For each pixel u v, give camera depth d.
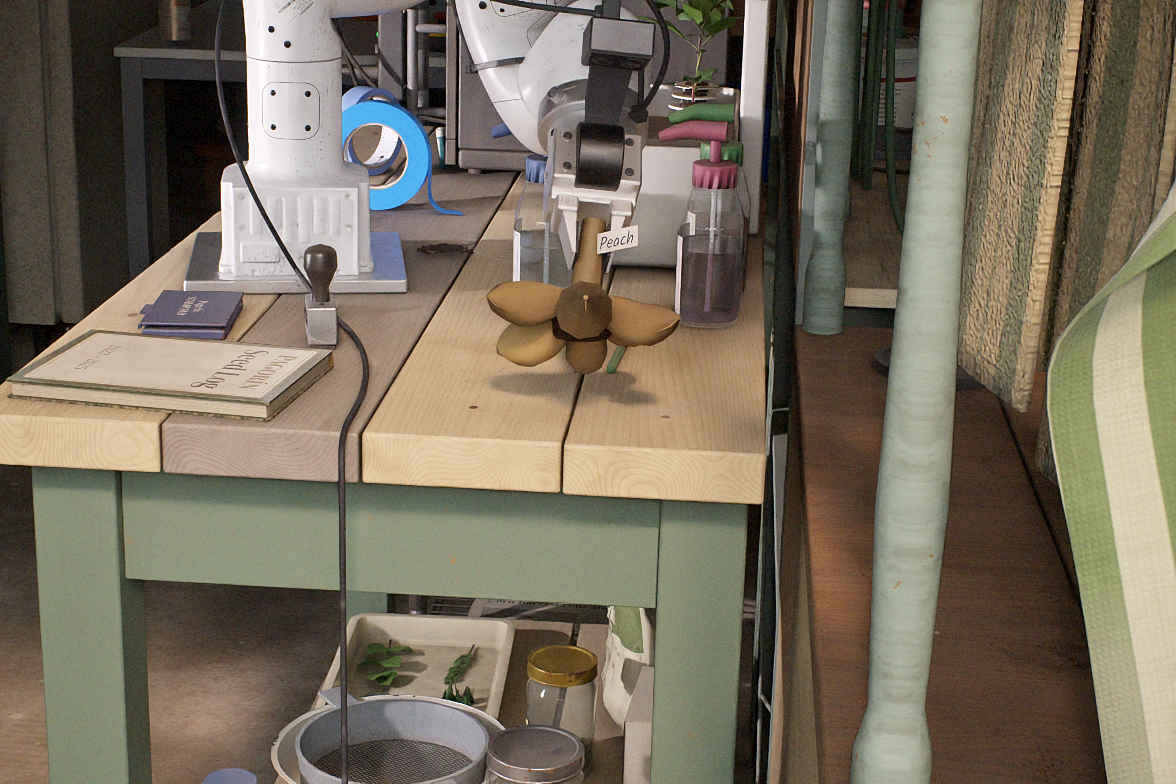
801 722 1.232
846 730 0.978
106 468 1.353
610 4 1.297
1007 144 0.873
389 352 1.519
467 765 2.155
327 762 2.175
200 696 2.937
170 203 6.233
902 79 2.599
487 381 1.454
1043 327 1.148
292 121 1.687
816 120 1.715
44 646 1.439
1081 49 1.019
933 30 0.753
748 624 3.245
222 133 6.227
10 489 3.748
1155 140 0.895
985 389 1.540
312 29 1.670
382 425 1.349
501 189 2.129
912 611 0.817
